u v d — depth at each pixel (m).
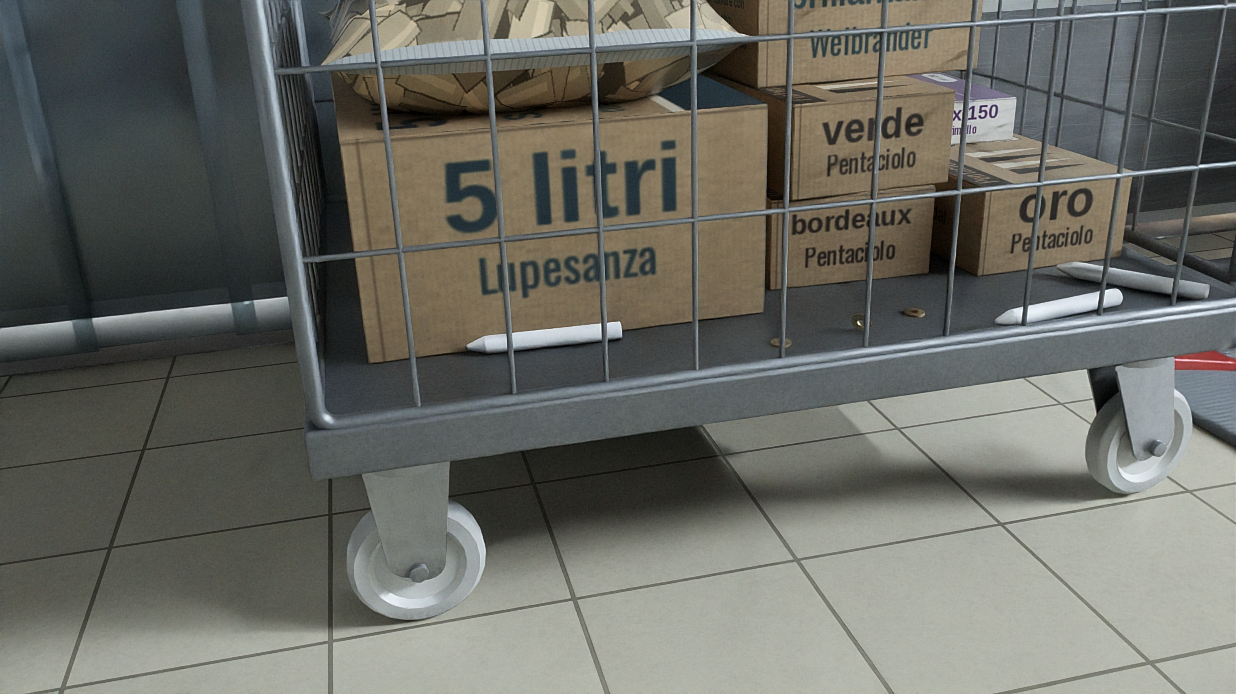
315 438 0.673
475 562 0.788
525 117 0.757
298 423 1.112
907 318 0.812
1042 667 0.730
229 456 1.050
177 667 0.762
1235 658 0.732
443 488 0.753
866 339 0.750
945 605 0.796
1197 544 0.857
